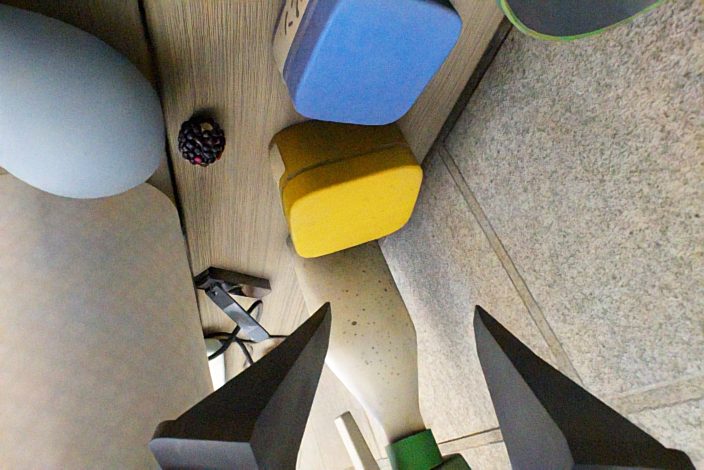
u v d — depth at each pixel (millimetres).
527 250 260
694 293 178
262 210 319
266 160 272
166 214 256
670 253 184
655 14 172
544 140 233
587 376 236
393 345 311
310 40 165
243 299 452
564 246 234
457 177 309
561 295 242
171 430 111
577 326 236
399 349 313
